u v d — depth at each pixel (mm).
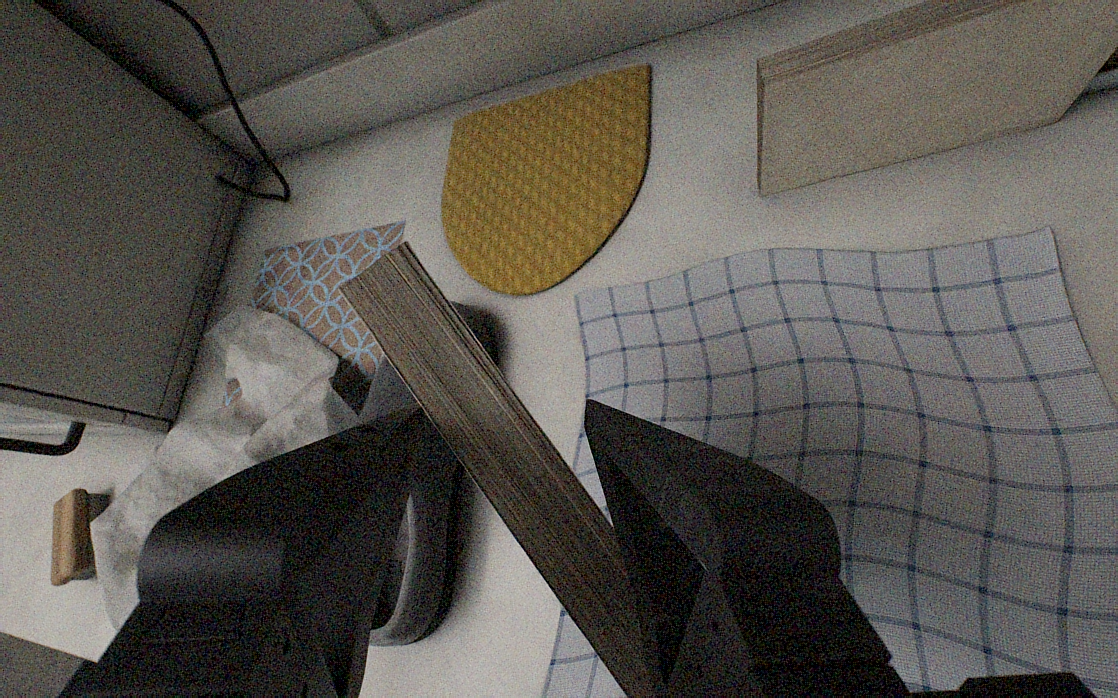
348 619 96
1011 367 280
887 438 292
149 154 551
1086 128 302
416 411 131
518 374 406
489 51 481
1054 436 264
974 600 256
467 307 449
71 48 489
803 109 292
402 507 123
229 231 634
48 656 1895
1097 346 269
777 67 277
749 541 72
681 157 409
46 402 462
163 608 65
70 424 536
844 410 306
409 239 507
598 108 448
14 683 1924
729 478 86
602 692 310
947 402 286
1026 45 256
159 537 67
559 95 473
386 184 549
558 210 432
